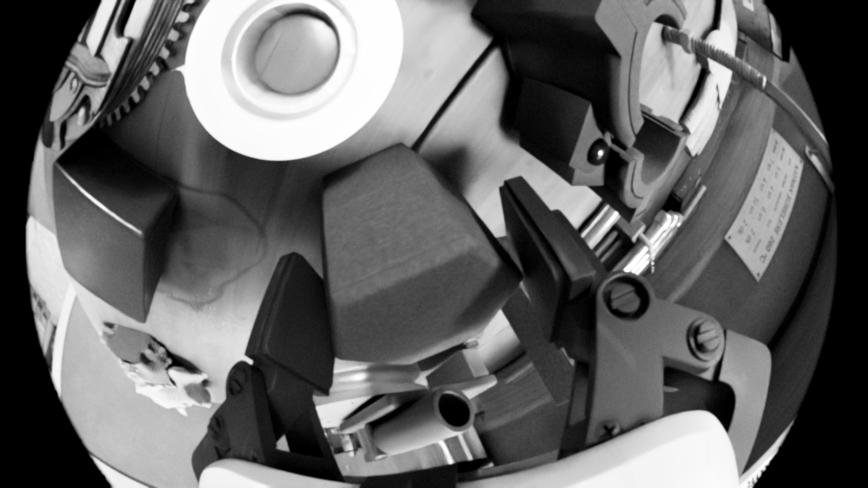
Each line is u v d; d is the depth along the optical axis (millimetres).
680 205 224
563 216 62
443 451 399
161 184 52
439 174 94
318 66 60
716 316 190
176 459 348
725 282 190
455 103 84
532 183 126
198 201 68
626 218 92
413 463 494
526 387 386
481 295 66
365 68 51
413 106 80
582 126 58
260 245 92
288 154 57
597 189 105
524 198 59
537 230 52
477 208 124
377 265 52
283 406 51
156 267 60
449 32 65
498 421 423
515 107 93
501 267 62
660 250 207
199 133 54
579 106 57
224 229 80
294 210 89
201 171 62
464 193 115
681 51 88
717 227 203
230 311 107
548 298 50
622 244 256
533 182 126
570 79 56
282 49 51
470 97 84
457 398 121
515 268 69
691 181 207
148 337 87
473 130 94
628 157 63
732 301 172
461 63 74
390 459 559
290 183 81
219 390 166
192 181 62
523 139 89
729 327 165
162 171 53
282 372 53
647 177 80
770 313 99
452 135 93
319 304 80
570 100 59
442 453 398
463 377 190
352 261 54
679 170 206
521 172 118
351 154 84
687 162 205
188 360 121
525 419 384
